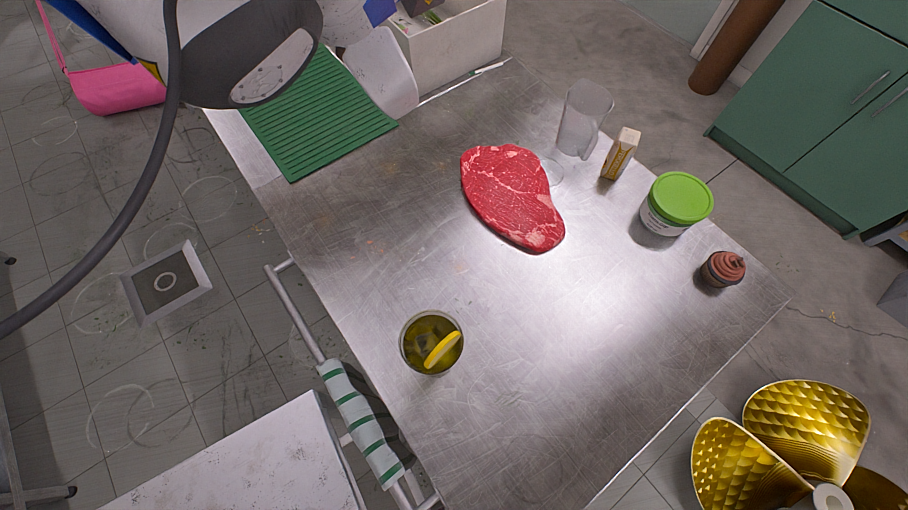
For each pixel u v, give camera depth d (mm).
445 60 817
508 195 714
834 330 1533
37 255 1628
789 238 1722
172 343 1470
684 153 1938
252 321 1513
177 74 192
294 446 564
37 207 1736
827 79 1447
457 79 880
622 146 673
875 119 1399
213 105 245
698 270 670
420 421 554
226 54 214
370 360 592
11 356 1439
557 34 2354
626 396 574
